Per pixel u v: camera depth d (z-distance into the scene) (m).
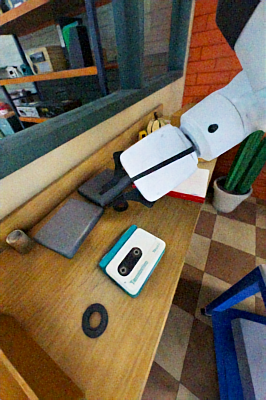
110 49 1.358
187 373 0.756
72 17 1.235
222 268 1.085
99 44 0.953
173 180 0.241
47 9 1.153
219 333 0.701
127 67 0.663
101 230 0.376
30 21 1.360
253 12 0.119
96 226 0.387
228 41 0.152
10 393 0.199
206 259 1.143
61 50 1.324
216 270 1.080
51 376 0.179
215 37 0.993
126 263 0.276
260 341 0.592
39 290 0.291
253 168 1.108
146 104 0.790
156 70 1.275
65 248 0.327
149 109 0.836
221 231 1.296
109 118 0.575
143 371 0.201
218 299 0.708
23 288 0.297
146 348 0.216
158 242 0.298
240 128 0.198
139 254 0.285
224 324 0.713
